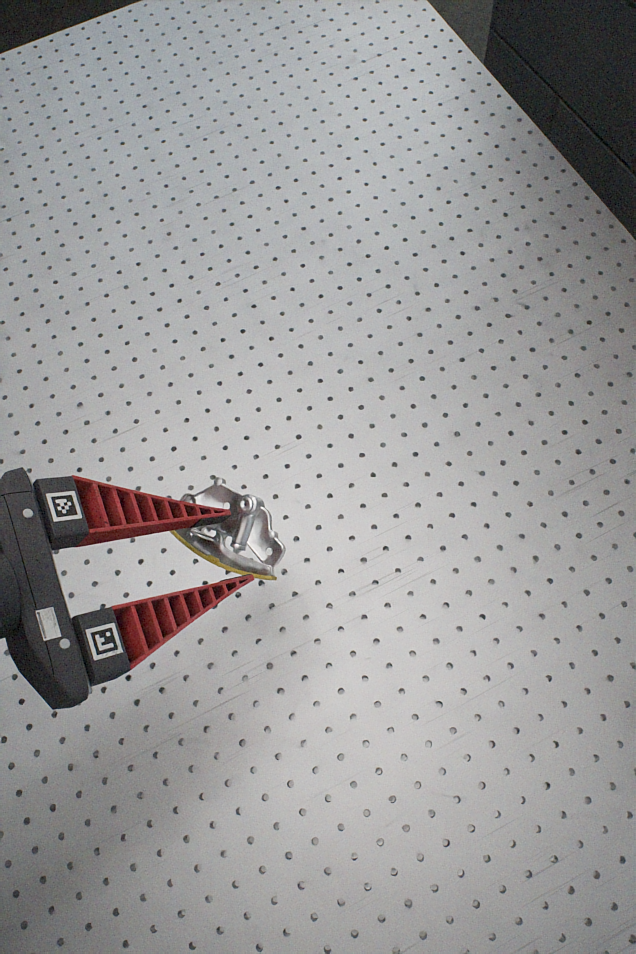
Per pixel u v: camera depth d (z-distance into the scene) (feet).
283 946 1.815
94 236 2.778
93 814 1.965
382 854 1.882
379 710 2.026
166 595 1.424
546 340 2.465
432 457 2.320
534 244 2.629
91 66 3.169
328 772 1.970
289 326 2.554
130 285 2.672
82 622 1.277
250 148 2.909
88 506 1.442
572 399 2.370
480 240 2.651
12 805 1.988
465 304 2.544
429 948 1.793
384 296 2.579
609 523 2.196
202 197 2.821
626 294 2.519
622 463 2.270
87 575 2.238
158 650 2.132
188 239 2.741
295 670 2.084
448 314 2.532
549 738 1.967
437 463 2.311
